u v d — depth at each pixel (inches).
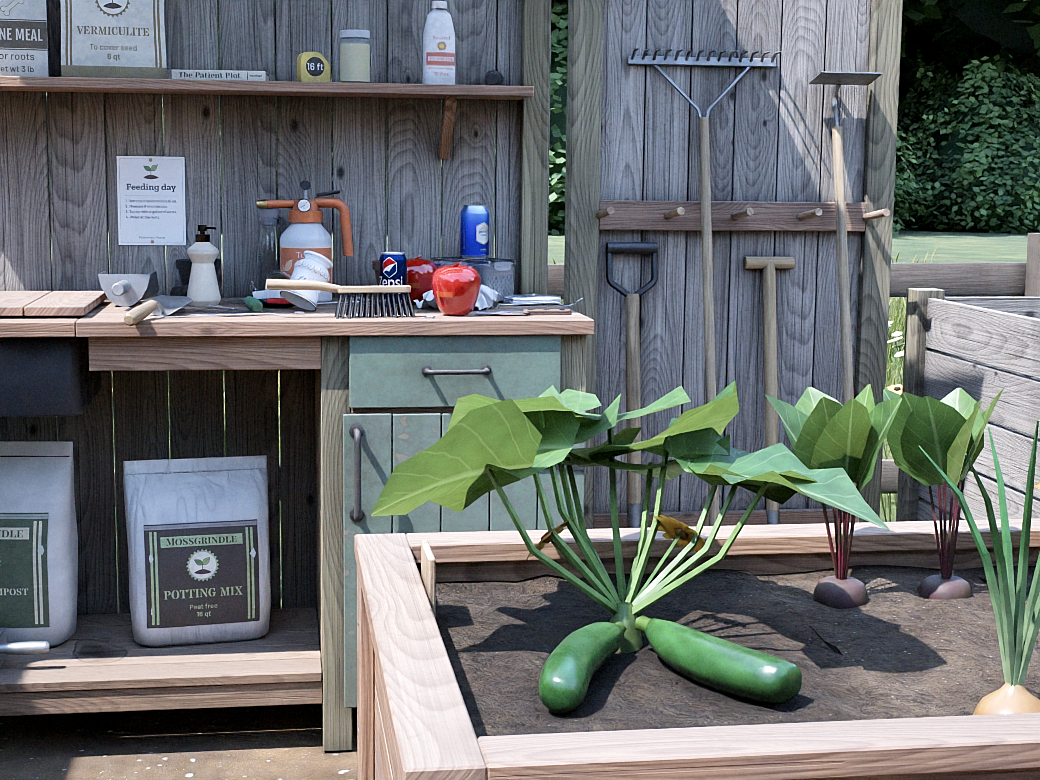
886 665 64.53
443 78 137.64
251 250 141.62
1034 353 129.01
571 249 145.50
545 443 66.65
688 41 145.30
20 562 130.06
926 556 80.37
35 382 121.32
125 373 141.51
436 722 51.38
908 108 1432.03
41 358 121.13
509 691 61.14
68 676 124.93
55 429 141.33
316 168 141.44
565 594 74.83
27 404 121.47
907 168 1323.19
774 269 148.48
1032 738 50.52
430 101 142.10
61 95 137.27
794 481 63.69
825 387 152.12
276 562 146.05
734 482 60.59
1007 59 1493.22
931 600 73.87
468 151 143.26
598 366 148.45
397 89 133.77
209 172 140.09
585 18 142.65
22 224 138.33
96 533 143.18
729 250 148.77
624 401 149.32
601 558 77.19
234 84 131.71
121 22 131.10
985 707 56.86
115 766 124.14
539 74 141.65
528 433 62.52
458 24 141.50
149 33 131.84
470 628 68.48
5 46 131.39
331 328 121.31
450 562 76.08
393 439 123.65
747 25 145.91
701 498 151.86
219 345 121.38
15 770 123.09
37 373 121.25
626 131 145.64
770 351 148.11
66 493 131.26
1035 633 56.23
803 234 149.60
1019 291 184.52
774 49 146.62
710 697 60.33
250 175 140.66
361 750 75.73
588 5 142.52
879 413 72.44
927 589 74.42
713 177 147.50
